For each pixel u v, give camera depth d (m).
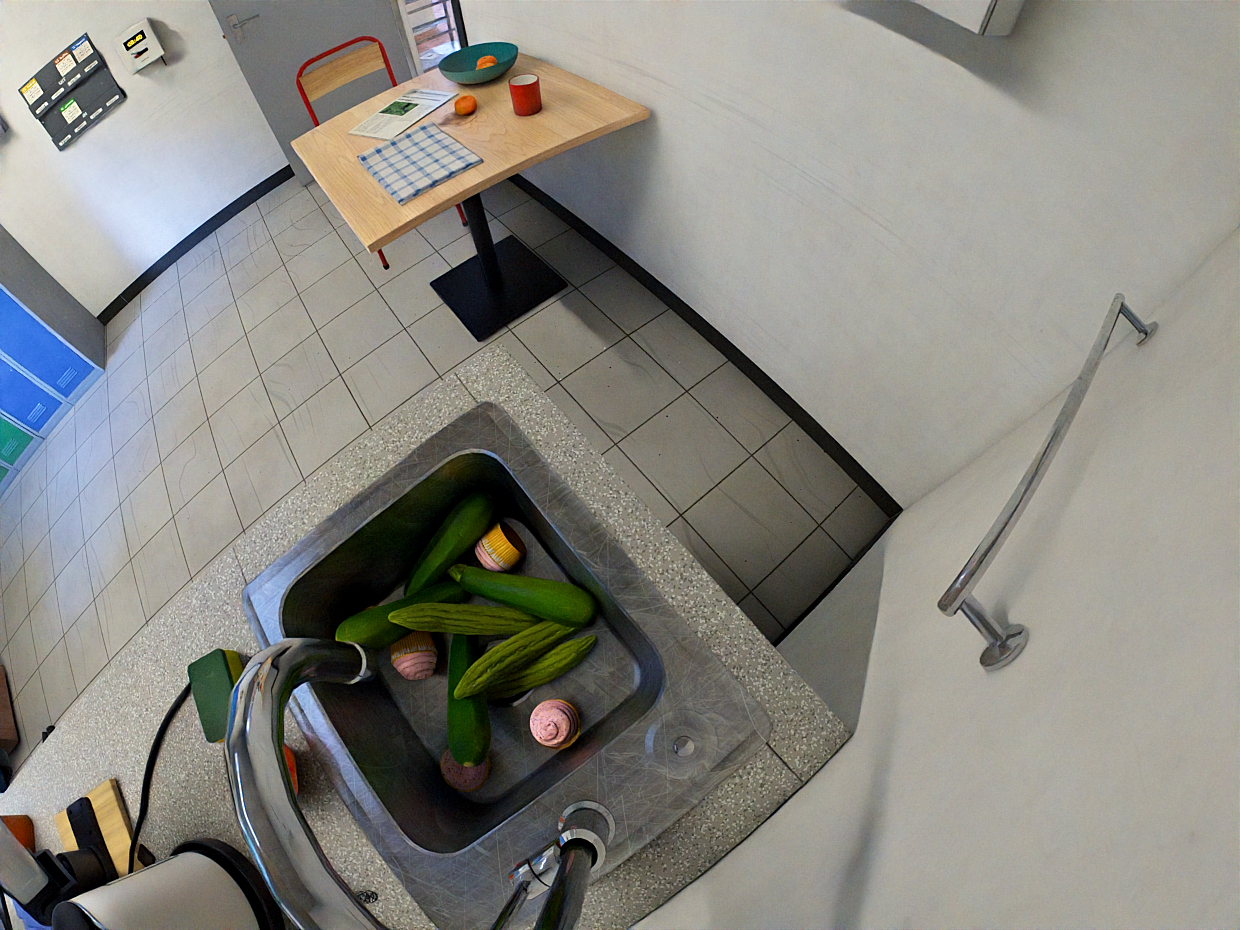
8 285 1.047
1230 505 0.167
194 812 0.371
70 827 0.314
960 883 0.164
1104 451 0.400
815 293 1.145
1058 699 0.218
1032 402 0.801
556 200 1.873
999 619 0.370
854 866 0.244
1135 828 0.104
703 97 0.971
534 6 1.104
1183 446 0.253
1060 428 0.387
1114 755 0.146
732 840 0.392
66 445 1.580
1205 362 0.275
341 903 0.100
